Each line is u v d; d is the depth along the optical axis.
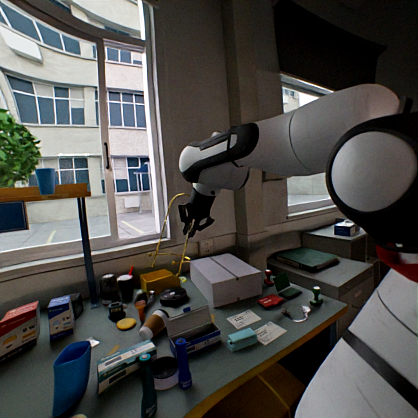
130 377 0.558
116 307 0.846
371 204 0.176
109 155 1.152
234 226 1.491
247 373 0.555
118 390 0.529
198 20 1.309
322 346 0.856
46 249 1.014
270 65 1.625
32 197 0.657
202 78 1.335
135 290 1.088
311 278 1.255
